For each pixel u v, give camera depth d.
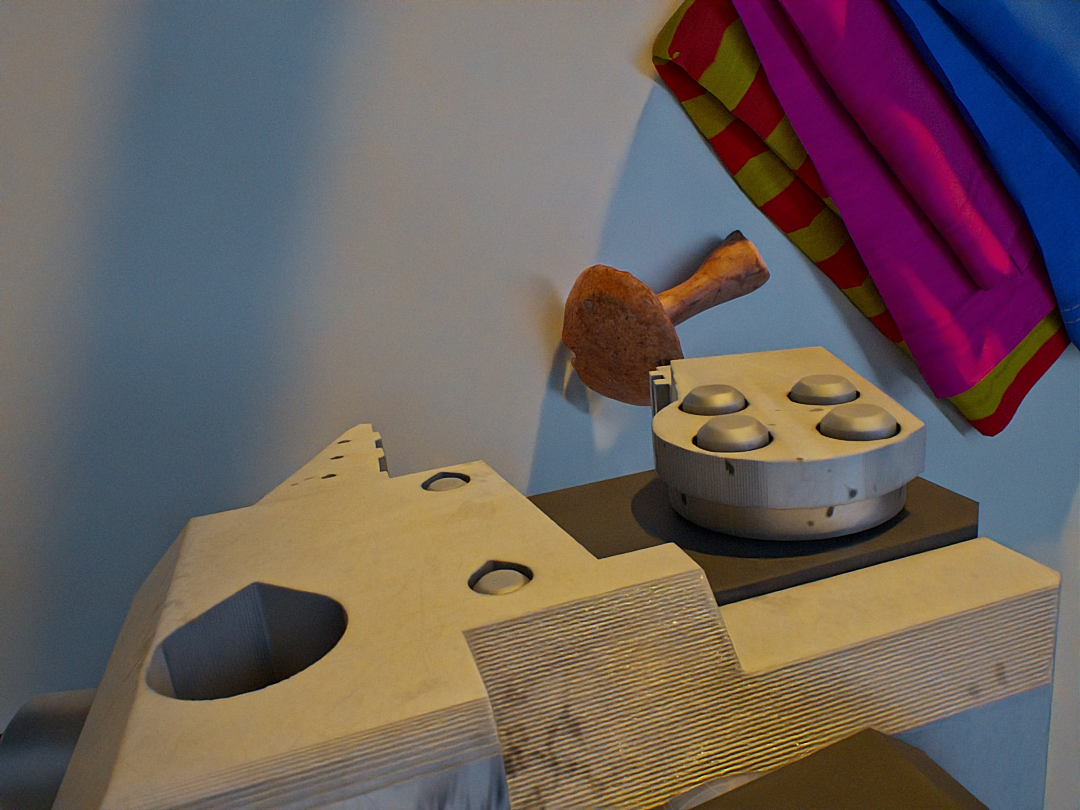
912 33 0.206
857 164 0.212
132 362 0.190
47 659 0.194
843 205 0.213
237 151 0.190
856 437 0.063
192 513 0.198
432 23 0.197
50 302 0.184
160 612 0.056
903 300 0.220
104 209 0.184
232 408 0.197
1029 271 0.238
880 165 0.216
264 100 0.190
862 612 0.055
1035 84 0.210
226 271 0.193
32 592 0.191
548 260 0.213
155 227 0.188
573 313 0.202
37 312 0.184
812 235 0.226
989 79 0.213
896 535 0.063
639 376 0.194
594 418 0.222
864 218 0.213
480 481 0.073
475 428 0.214
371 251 0.201
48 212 0.182
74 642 0.195
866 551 0.061
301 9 0.189
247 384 0.197
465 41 0.200
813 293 0.234
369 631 0.050
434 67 0.199
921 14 0.203
